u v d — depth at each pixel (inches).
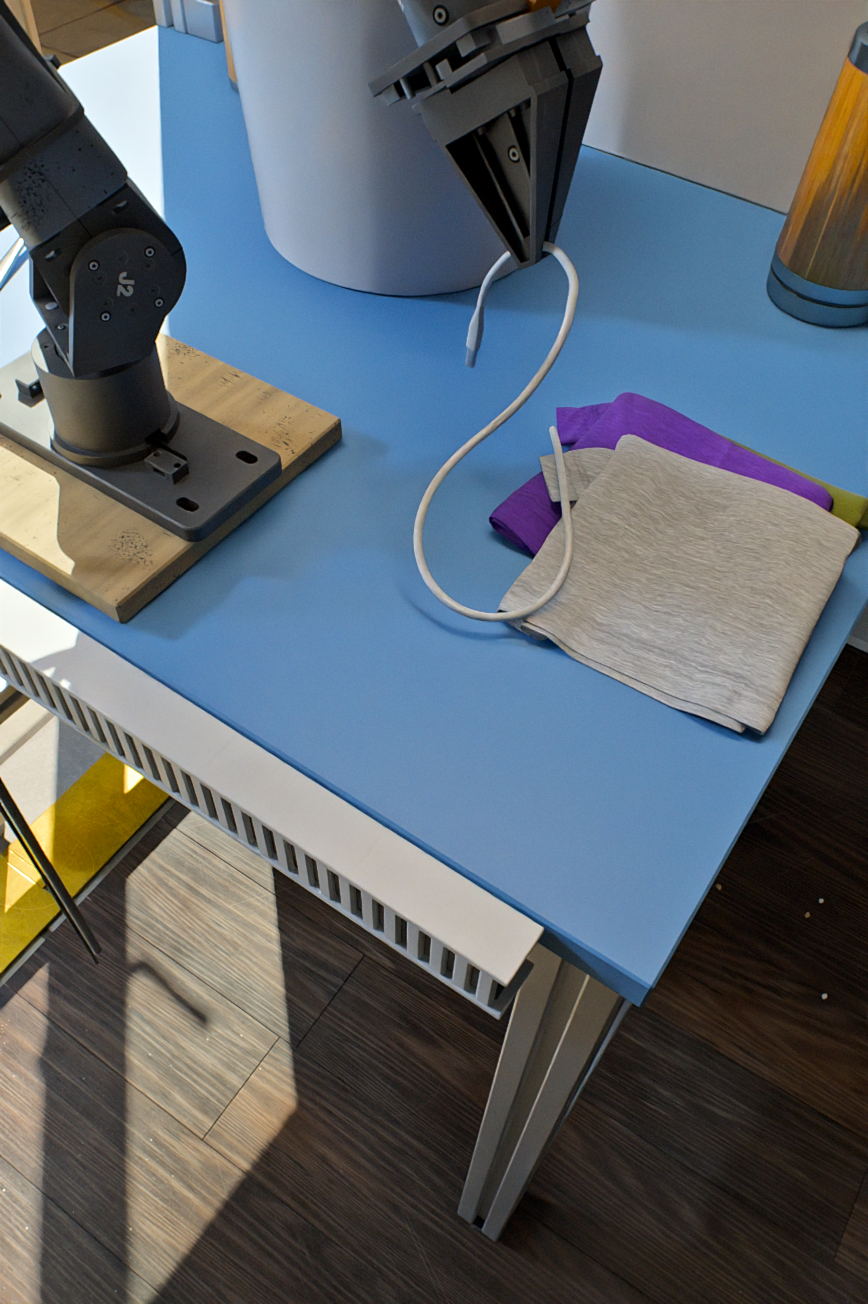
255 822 18.19
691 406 25.36
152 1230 40.84
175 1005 46.61
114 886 50.14
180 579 21.11
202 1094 44.23
